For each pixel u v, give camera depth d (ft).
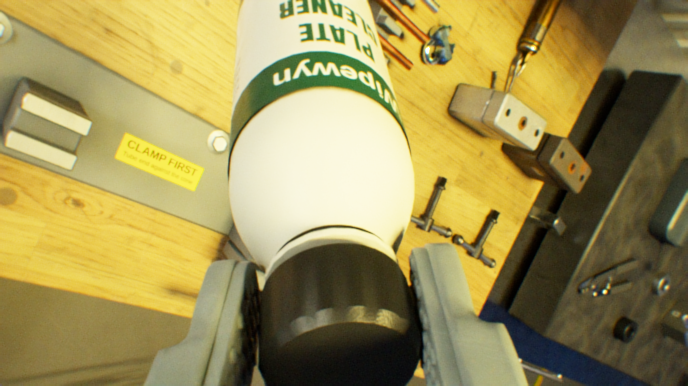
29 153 1.137
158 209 1.552
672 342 3.795
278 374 0.335
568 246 2.942
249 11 0.561
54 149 1.158
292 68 0.435
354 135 0.388
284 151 0.384
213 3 1.498
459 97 2.076
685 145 3.047
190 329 0.338
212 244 1.722
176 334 5.080
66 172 1.391
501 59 2.199
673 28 3.317
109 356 4.786
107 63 1.401
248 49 0.507
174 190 1.556
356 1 0.561
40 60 1.292
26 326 4.339
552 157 2.157
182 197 1.576
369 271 0.331
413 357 0.340
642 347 3.573
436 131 2.124
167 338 5.041
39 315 4.363
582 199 2.967
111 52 1.399
